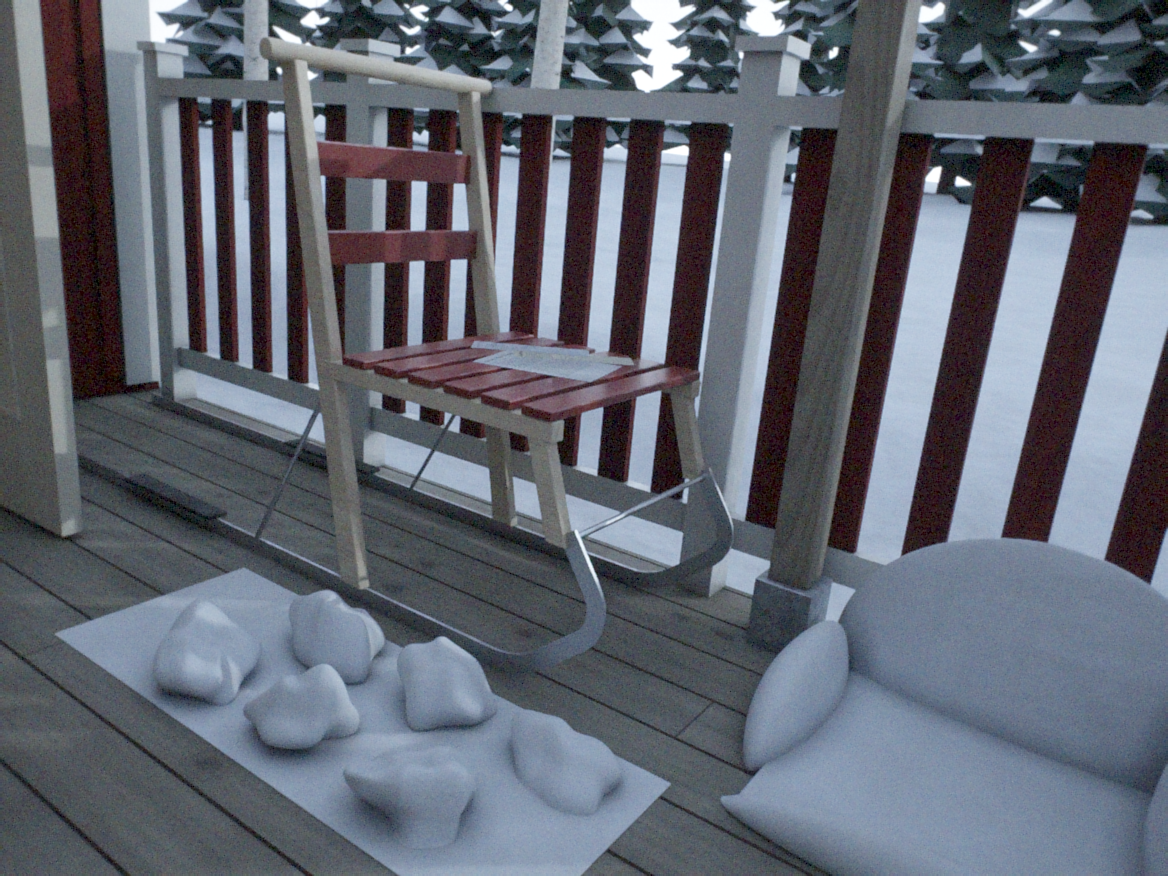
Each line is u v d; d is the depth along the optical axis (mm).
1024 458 1332
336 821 1029
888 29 1220
